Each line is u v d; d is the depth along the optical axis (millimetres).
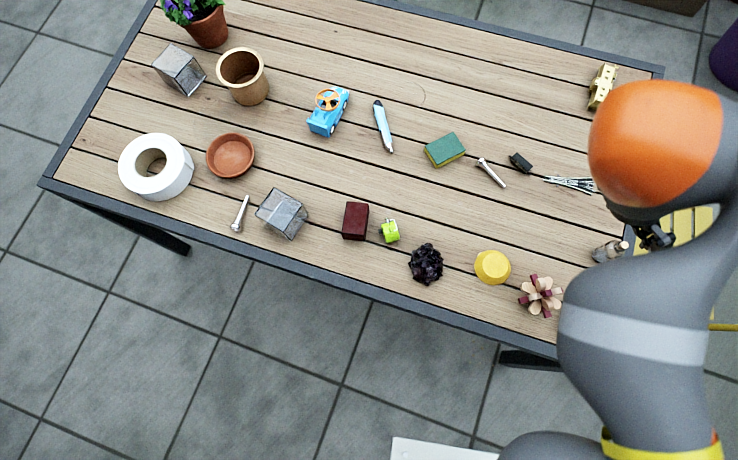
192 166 1015
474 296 916
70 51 2035
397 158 1016
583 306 435
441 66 1087
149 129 1062
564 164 999
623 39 1957
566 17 2002
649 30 1967
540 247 944
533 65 1080
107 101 1090
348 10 1148
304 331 1620
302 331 1620
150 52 1129
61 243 1754
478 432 1501
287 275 1685
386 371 1570
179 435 1527
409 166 1009
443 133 1032
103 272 1712
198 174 1021
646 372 392
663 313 391
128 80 1105
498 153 1012
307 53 1112
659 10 1997
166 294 1678
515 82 1067
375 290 927
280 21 1144
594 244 942
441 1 2052
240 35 1136
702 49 1928
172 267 1710
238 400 1556
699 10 1990
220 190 1007
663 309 392
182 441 1521
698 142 387
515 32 1110
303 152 1029
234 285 1681
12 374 1608
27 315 1672
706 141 388
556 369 1067
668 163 394
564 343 455
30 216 1793
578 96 1050
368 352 1591
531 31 1985
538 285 850
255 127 1052
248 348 1610
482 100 1056
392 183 999
